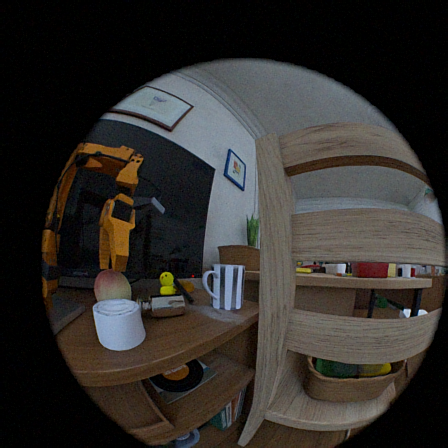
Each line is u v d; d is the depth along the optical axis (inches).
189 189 12.81
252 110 28.05
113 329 2.51
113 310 3.21
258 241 43.45
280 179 4.58
